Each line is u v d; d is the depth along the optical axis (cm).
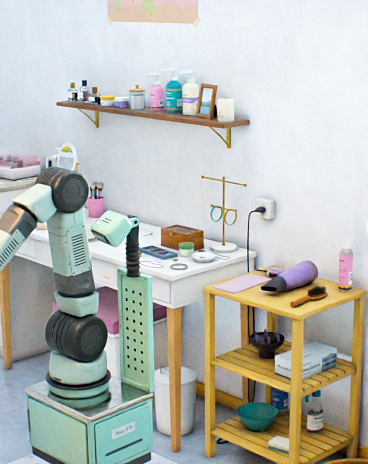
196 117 404.0
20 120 516.6
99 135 469.4
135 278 234.0
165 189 441.4
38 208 220.8
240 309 410.5
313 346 372.0
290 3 369.2
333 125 365.2
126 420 234.0
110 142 464.2
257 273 387.6
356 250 368.0
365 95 351.8
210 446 387.0
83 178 226.4
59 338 234.6
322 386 358.5
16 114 518.4
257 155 396.4
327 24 358.3
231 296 361.4
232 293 363.2
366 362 374.1
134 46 439.2
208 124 391.7
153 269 380.4
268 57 382.4
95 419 226.3
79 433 228.9
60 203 223.3
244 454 390.9
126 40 442.5
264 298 357.1
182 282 378.0
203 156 419.5
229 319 426.1
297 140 379.5
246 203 405.9
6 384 461.6
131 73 444.1
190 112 408.9
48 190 222.3
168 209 442.4
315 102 369.4
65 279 231.2
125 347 242.1
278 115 384.2
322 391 393.6
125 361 243.2
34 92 502.7
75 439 230.6
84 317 234.1
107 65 455.5
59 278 233.2
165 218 445.0
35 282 490.4
